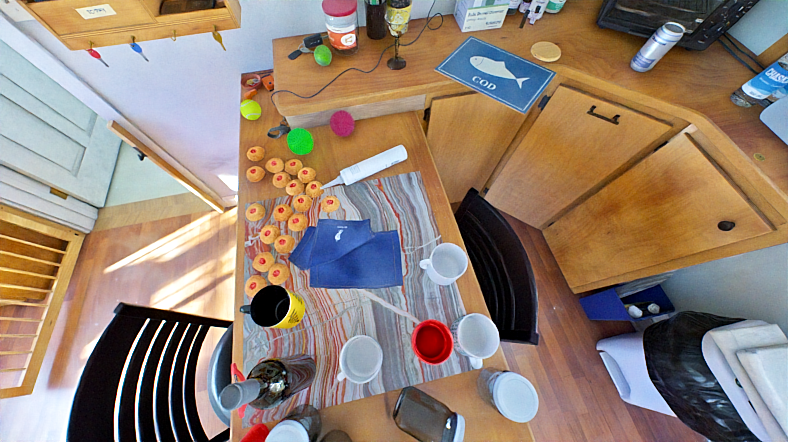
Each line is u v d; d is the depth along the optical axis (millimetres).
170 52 930
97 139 1873
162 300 1559
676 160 863
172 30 777
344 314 654
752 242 742
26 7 670
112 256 1678
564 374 1376
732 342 866
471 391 585
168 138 1244
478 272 899
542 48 902
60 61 885
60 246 1703
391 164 822
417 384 591
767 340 885
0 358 1438
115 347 619
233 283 1597
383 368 603
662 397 1069
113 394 605
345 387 588
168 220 1782
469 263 708
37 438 1287
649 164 944
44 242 1624
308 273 699
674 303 1293
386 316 651
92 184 1775
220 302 1550
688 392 955
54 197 1564
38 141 1520
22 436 1291
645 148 949
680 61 880
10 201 1383
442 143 1123
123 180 1924
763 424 794
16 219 1387
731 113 779
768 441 805
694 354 944
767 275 967
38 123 1538
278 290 605
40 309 1545
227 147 1369
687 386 953
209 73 1021
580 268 1357
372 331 637
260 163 856
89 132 1837
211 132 1265
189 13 751
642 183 980
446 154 1201
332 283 683
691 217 854
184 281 1605
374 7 852
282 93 836
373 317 650
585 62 883
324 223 743
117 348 623
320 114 876
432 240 734
